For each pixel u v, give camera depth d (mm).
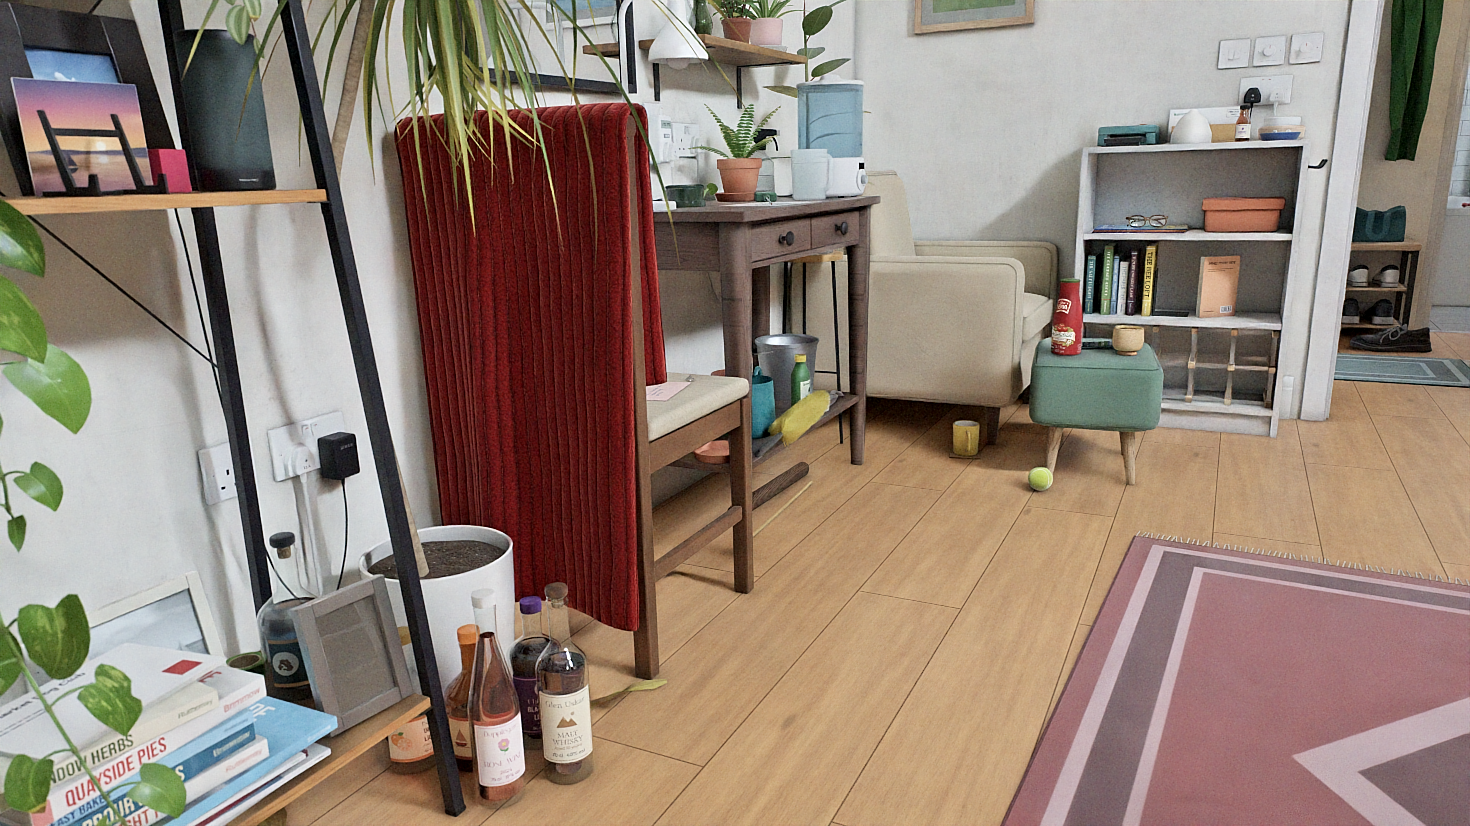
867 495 2709
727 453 2344
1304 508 2525
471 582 1574
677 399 1837
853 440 2972
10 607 1265
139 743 1020
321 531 1691
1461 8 4507
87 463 1333
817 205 2404
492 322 1696
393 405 1812
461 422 1801
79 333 1310
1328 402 3363
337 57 1637
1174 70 3301
